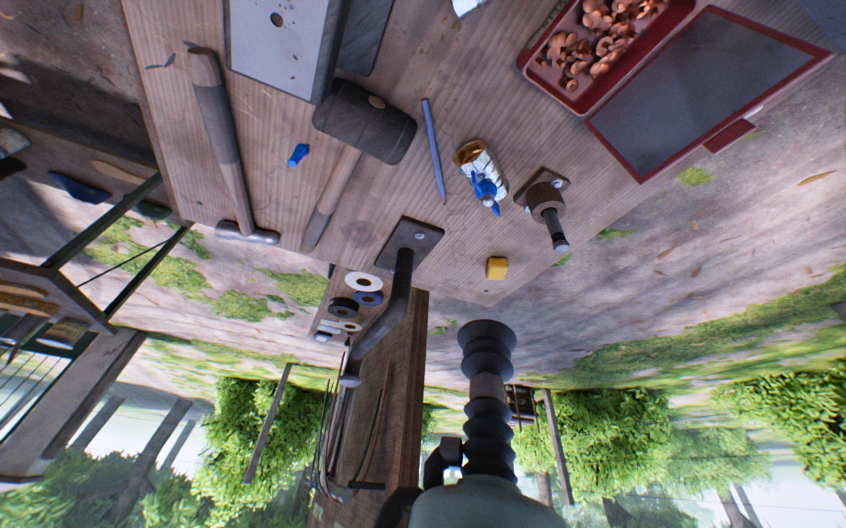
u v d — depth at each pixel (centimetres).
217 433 464.4
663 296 211.2
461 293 54.8
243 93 27.7
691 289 202.1
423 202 37.5
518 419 390.0
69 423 278.7
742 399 381.5
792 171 123.3
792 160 119.2
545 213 30.8
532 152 31.0
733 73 16.2
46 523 583.0
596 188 34.1
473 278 50.5
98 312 102.1
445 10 21.9
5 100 118.6
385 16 21.4
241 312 279.8
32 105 119.8
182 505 613.5
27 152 112.0
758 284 193.4
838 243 157.4
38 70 107.9
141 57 25.5
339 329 127.1
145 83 27.3
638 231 158.9
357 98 23.9
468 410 8.5
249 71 16.9
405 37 23.5
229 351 388.6
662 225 154.2
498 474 6.7
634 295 211.8
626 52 22.6
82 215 178.3
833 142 111.6
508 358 10.2
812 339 264.8
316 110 23.3
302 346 346.4
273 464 468.5
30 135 105.4
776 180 127.5
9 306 84.0
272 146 32.3
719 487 721.8
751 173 125.6
